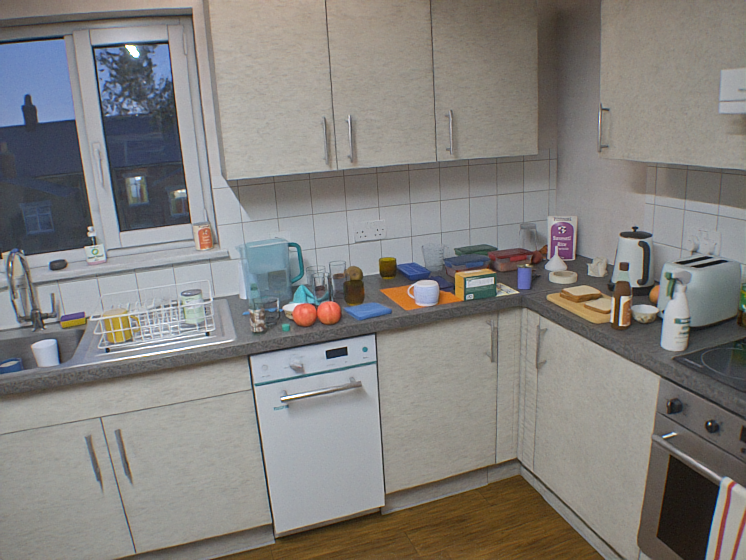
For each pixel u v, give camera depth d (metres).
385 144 2.037
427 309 1.978
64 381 1.609
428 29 1.978
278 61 1.842
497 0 2.033
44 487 1.703
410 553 2.021
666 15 1.534
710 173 1.835
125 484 1.791
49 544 1.754
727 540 1.213
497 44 2.078
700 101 1.482
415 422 2.101
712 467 1.309
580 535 2.036
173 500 1.861
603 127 1.879
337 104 1.943
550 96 2.568
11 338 1.927
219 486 1.905
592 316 1.759
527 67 2.143
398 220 2.470
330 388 1.871
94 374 1.633
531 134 2.223
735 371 1.334
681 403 1.384
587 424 1.825
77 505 1.754
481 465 2.264
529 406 2.168
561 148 2.618
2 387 1.552
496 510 2.220
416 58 1.992
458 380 2.117
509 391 2.212
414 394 2.068
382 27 1.924
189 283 2.072
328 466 2.012
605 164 2.348
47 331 1.979
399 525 2.175
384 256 2.491
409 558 1.996
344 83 1.932
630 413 1.615
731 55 1.359
